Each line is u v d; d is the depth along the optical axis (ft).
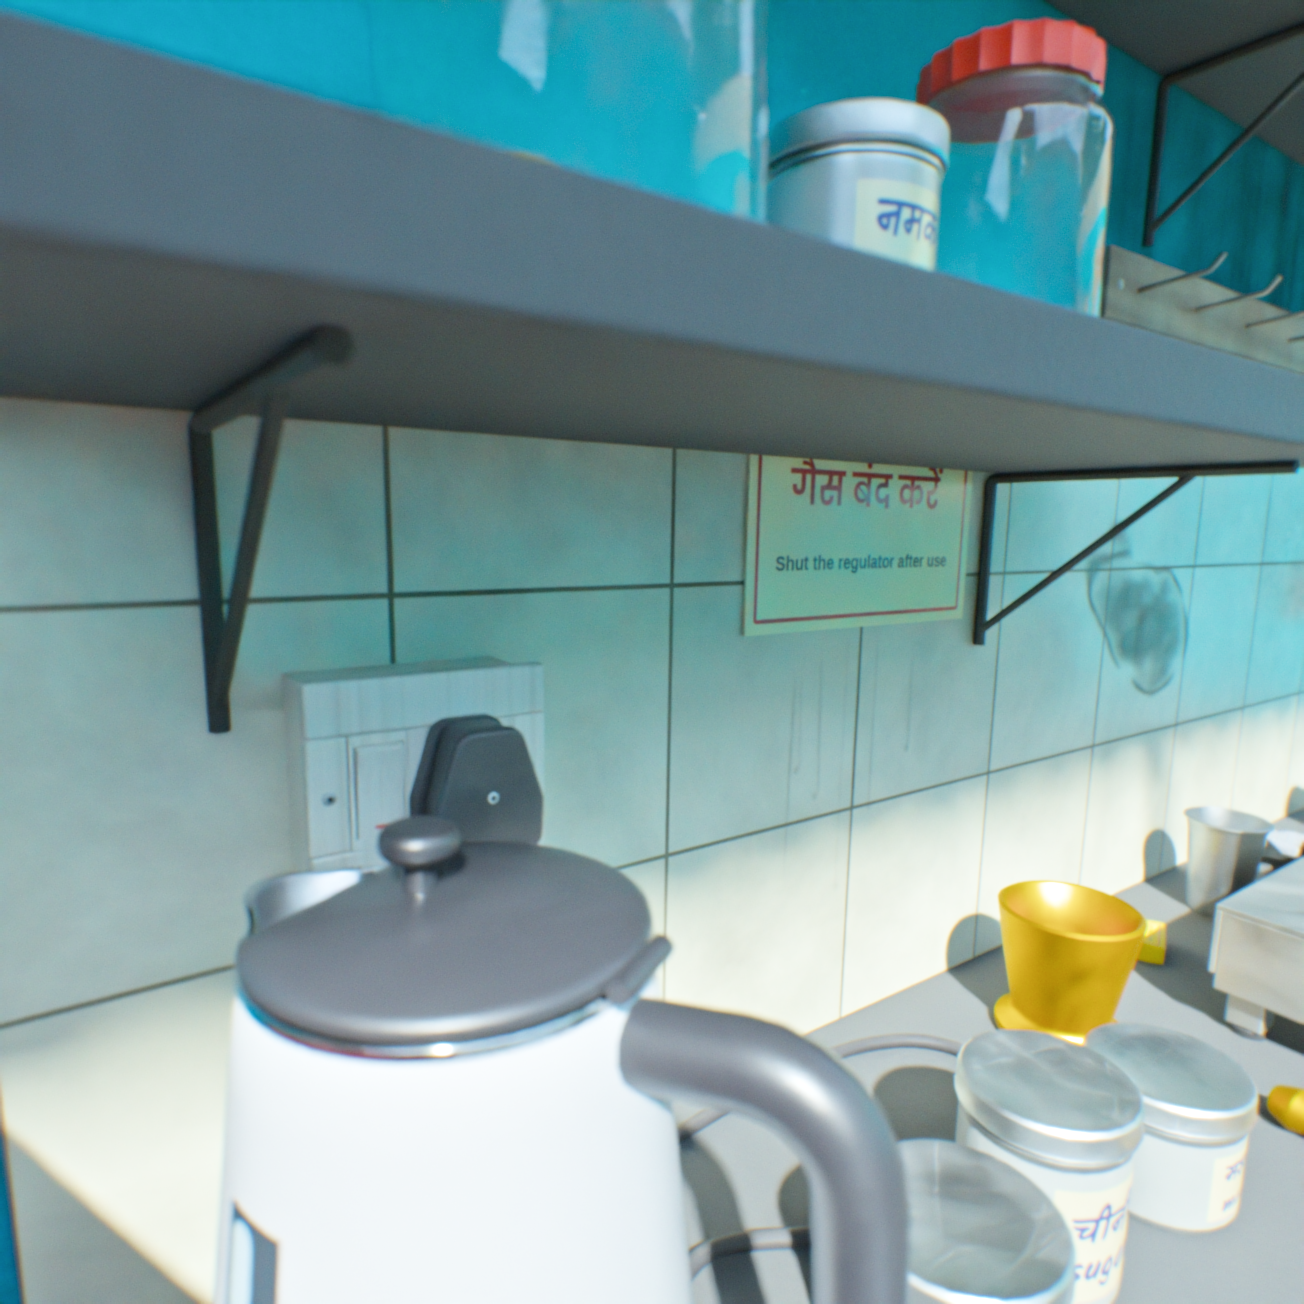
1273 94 2.204
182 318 0.544
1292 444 1.231
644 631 1.470
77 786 1.026
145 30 0.984
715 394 0.830
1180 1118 1.316
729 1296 1.229
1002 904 1.850
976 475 1.935
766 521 1.583
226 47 1.031
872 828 1.897
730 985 1.709
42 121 0.387
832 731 1.778
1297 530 3.021
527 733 1.188
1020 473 1.880
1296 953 1.758
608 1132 0.724
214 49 1.025
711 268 0.607
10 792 0.989
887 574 1.796
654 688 1.499
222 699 1.063
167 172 0.417
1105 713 2.420
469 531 1.264
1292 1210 1.400
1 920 1.001
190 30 1.009
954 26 1.735
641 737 1.497
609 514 1.398
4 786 0.985
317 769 1.030
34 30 0.382
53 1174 1.068
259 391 0.714
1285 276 2.741
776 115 1.511
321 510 1.141
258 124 0.436
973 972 2.135
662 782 1.538
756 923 1.727
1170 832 2.769
